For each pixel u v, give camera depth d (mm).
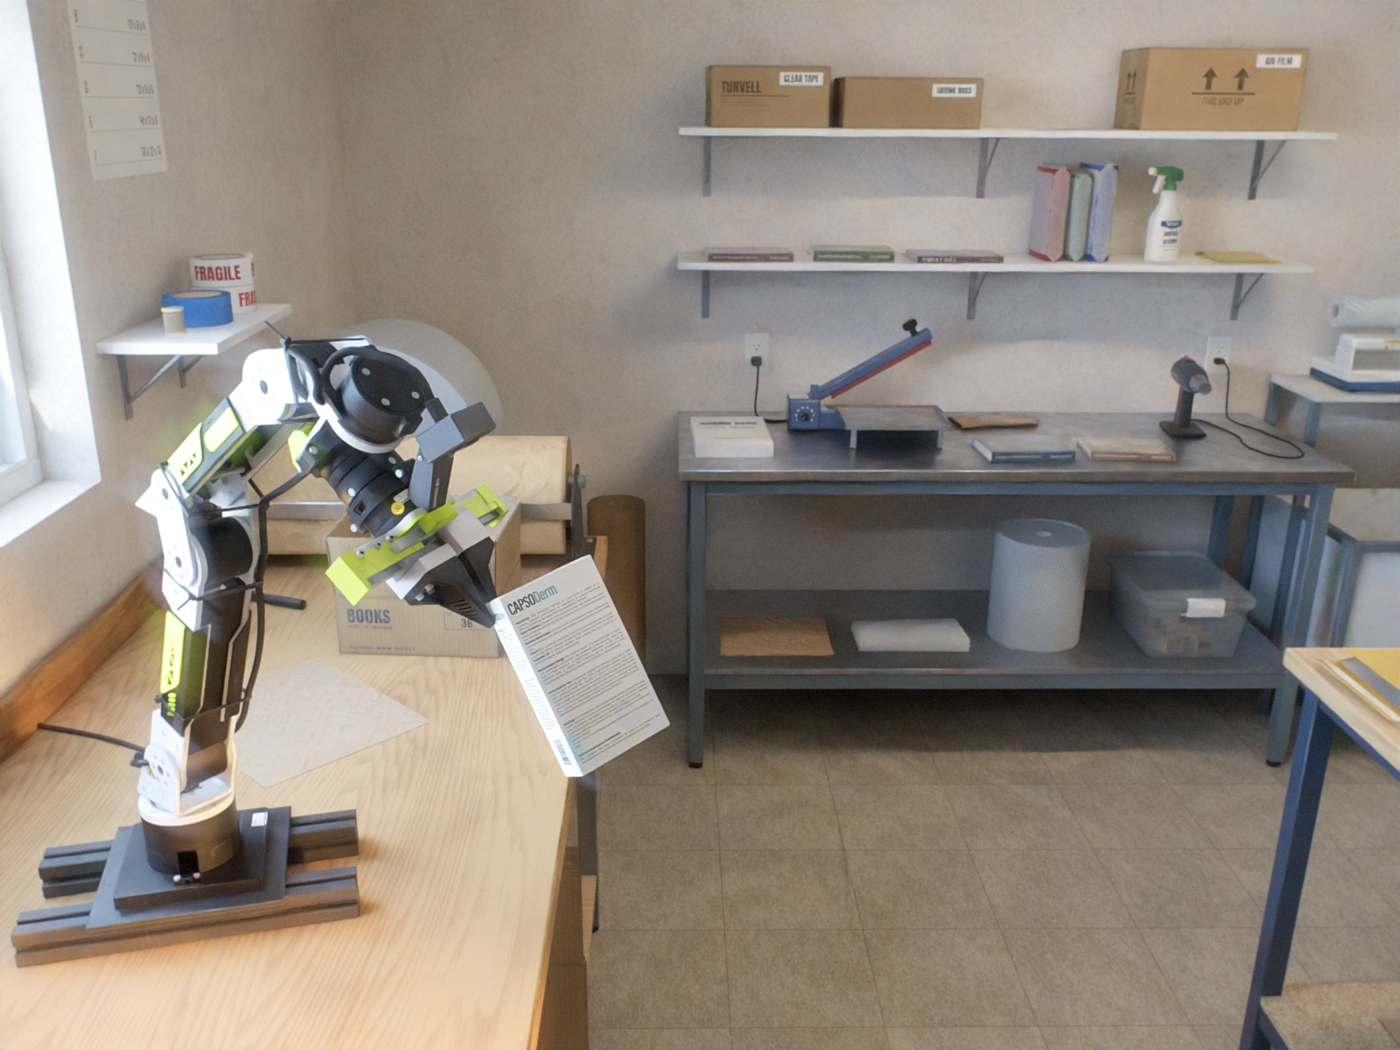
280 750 1646
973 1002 2505
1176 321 3602
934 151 3435
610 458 3710
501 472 2222
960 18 3324
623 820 3130
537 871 1396
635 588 3641
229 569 1131
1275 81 3154
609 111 3387
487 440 2263
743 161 3436
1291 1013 2194
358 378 906
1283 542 3601
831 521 3787
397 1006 1187
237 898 1269
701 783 3302
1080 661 3340
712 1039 2401
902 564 3837
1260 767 3403
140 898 1251
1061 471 3082
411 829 1474
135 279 2080
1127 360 3638
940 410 3424
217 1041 1141
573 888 1724
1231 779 3342
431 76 3350
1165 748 3500
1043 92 3389
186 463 1066
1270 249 3539
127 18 2042
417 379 913
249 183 2640
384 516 947
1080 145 3436
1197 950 2665
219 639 1180
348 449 949
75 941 1247
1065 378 3652
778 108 3161
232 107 2537
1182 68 3148
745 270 3534
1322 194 3491
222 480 1150
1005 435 3403
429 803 1529
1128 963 2623
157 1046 1134
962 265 3282
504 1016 1175
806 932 2713
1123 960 2632
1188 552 3839
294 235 2954
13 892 1352
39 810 1508
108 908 1252
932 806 3203
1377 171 3473
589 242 3501
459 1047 1136
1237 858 2991
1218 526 3733
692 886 2869
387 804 1526
